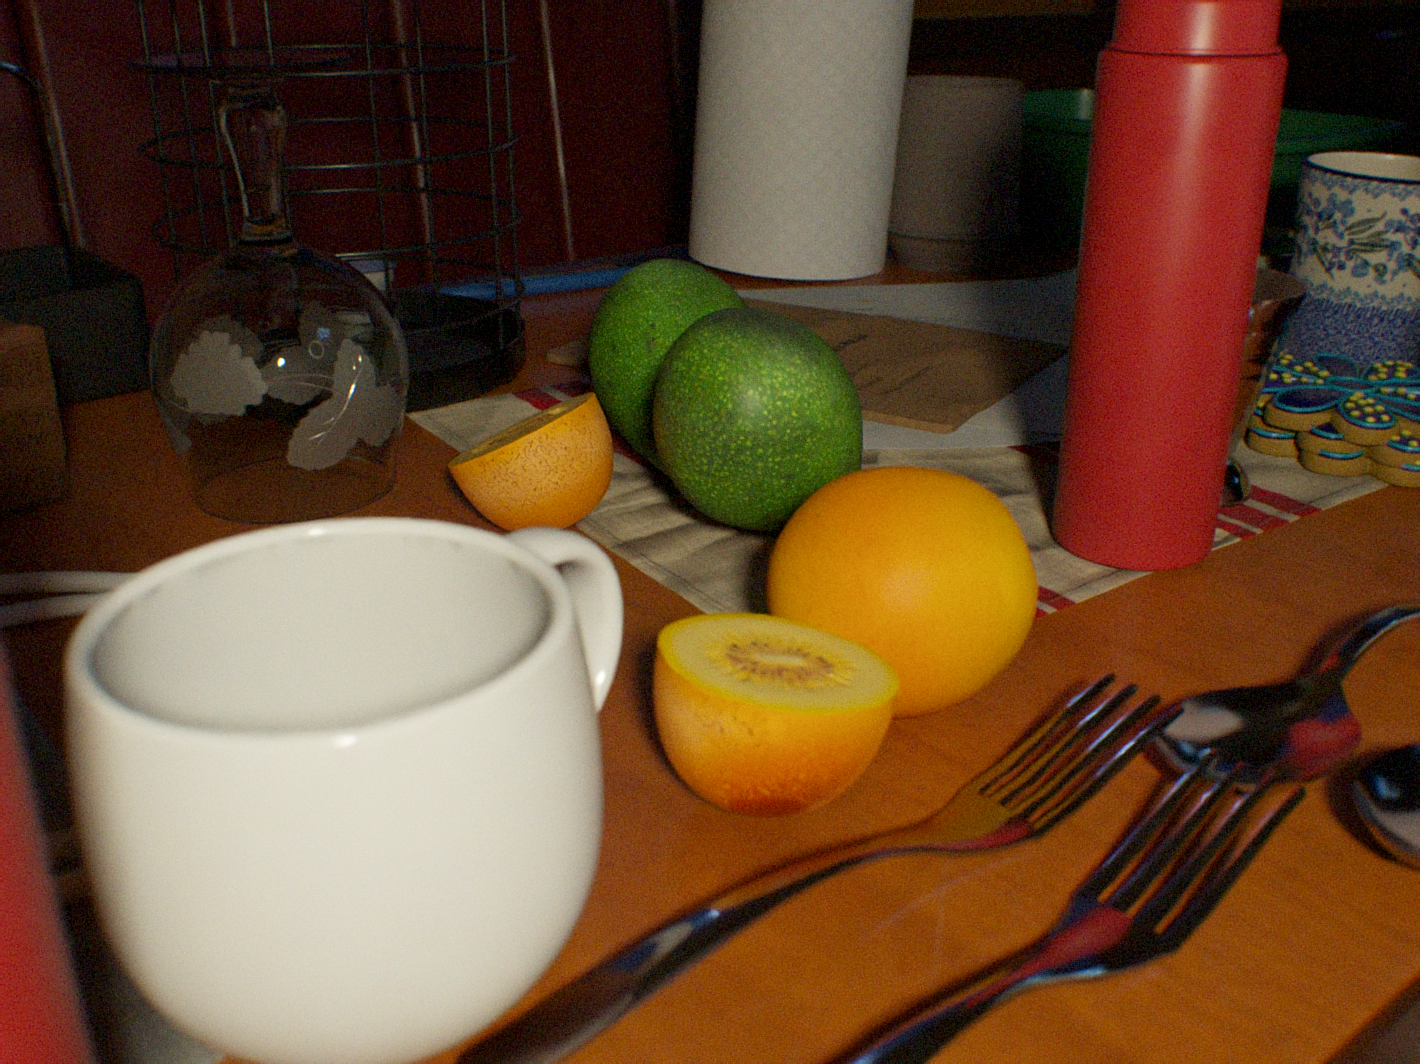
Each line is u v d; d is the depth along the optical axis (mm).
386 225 1191
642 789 323
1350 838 306
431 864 201
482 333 680
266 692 270
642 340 478
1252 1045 248
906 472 339
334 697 278
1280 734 339
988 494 339
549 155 1290
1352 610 411
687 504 484
